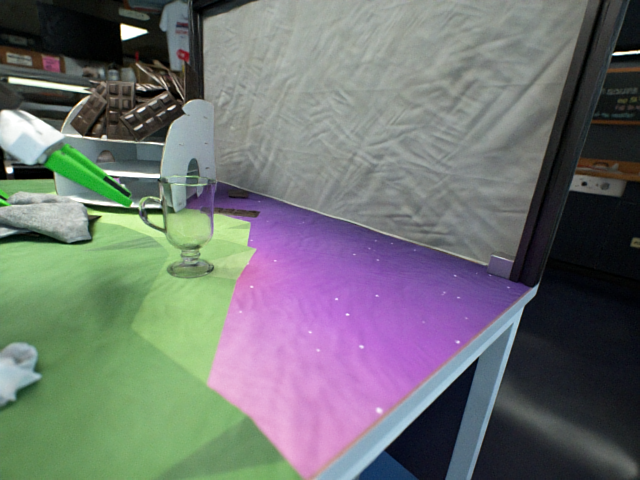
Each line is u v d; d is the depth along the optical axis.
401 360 0.351
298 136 0.995
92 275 0.475
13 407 0.255
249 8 1.065
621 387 1.565
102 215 0.766
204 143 1.012
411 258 0.665
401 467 0.830
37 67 2.710
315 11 0.876
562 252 3.040
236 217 0.853
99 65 4.696
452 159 0.682
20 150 0.325
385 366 0.339
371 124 0.810
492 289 0.551
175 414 0.261
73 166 0.365
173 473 0.217
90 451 0.227
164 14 3.457
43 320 0.363
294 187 1.044
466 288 0.546
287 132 1.033
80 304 0.400
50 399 0.265
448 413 1.320
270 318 0.407
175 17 3.495
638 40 2.901
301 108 0.968
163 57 8.003
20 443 0.228
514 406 1.388
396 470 0.821
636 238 2.681
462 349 0.379
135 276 0.484
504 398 1.428
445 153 0.690
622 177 2.664
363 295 0.489
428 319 0.438
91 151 0.895
